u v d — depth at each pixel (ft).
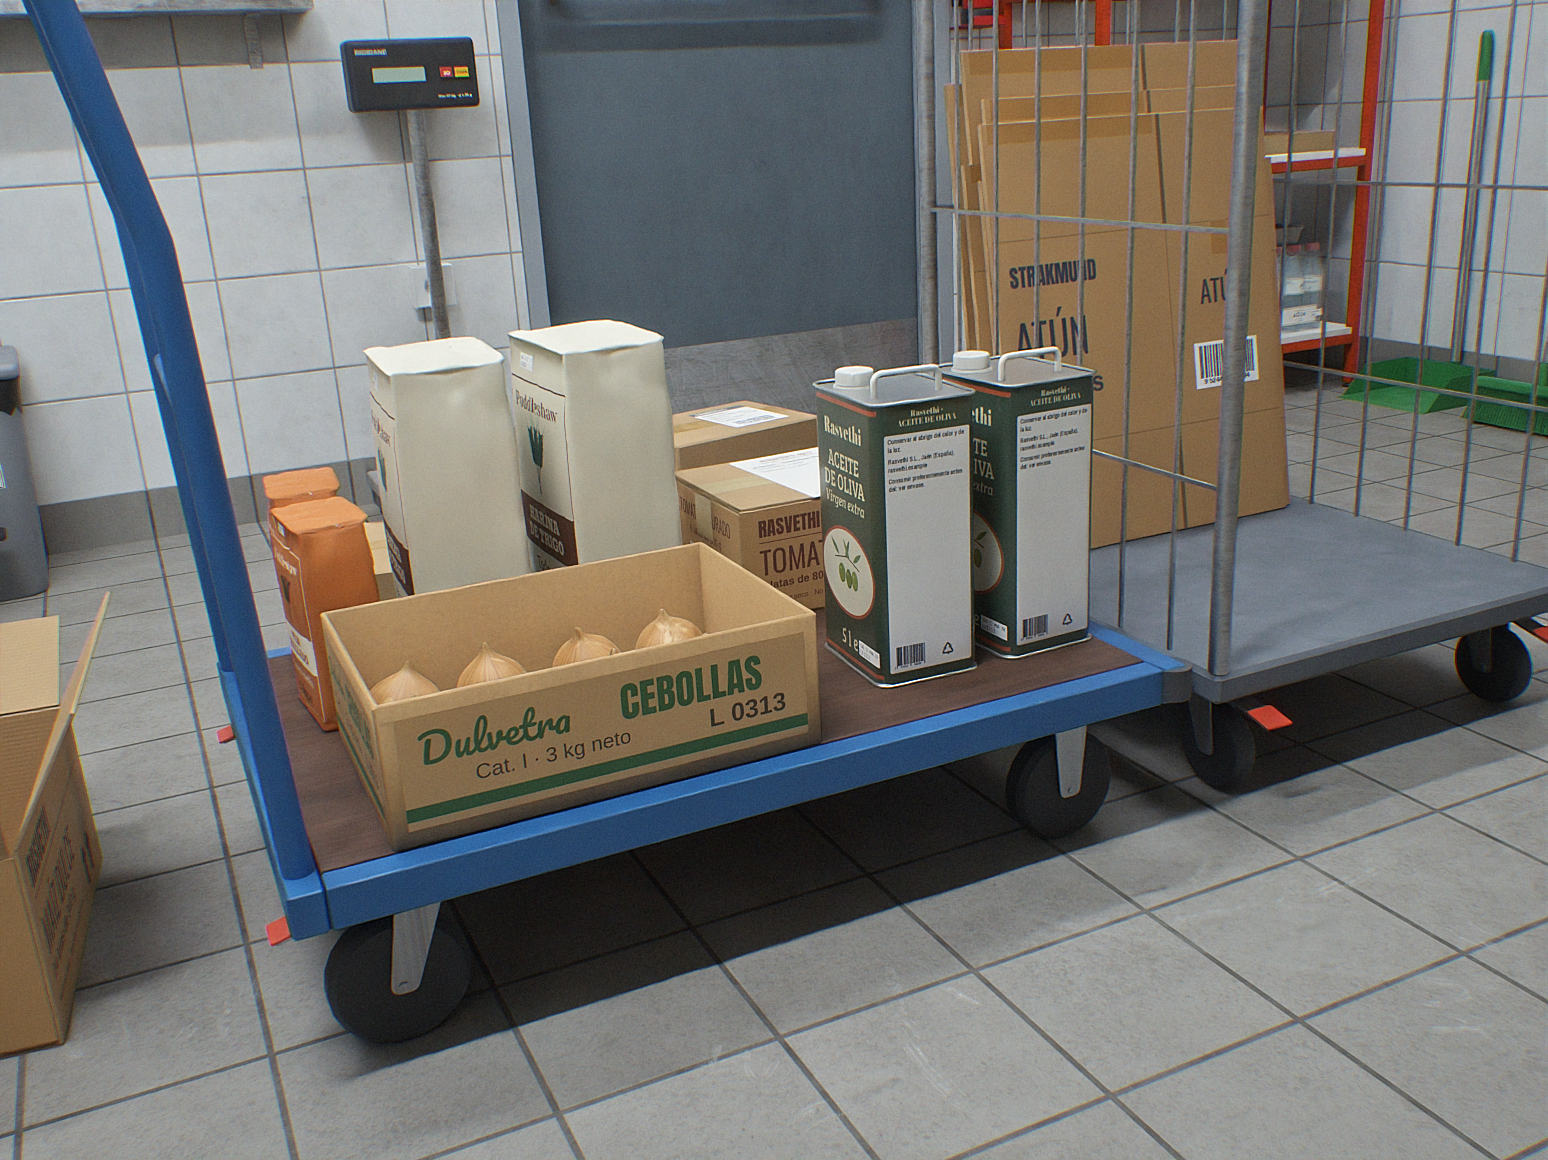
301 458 9.728
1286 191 6.650
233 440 9.505
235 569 3.447
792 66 10.790
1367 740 5.635
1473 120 10.983
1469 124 11.154
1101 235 6.198
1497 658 5.812
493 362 4.696
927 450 4.530
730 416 7.118
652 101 10.394
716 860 5.002
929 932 4.499
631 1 10.137
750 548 5.284
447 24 9.397
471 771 3.864
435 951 4.046
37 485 9.062
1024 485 4.728
